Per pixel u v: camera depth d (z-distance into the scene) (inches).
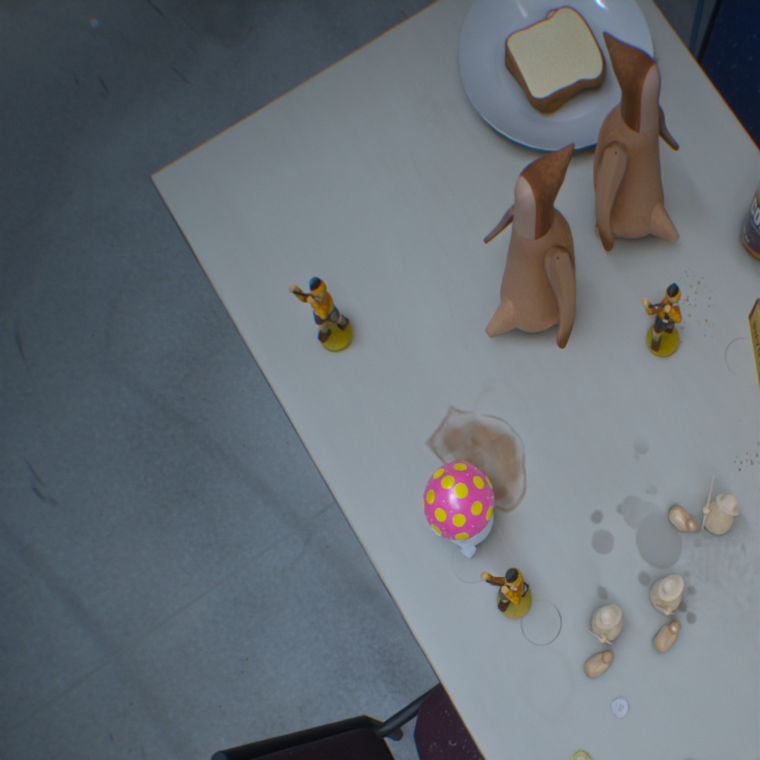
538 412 36.49
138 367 66.52
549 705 34.11
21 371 66.07
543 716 34.01
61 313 67.12
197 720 61.54
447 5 40.23
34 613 62.54
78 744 60.88
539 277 32.61
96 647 62.25
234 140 38.40
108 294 67.59
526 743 33.78
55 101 70.70
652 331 37.12
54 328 66.86
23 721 61.02
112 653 62.21
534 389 36.68
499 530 35.41
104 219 68.83
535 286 33.13
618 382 36.90
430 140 38.81
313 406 36.13
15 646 62.03
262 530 64.43
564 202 38.48
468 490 30.89
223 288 37.00
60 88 70.95
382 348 36.76
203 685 62.04
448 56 39.70
